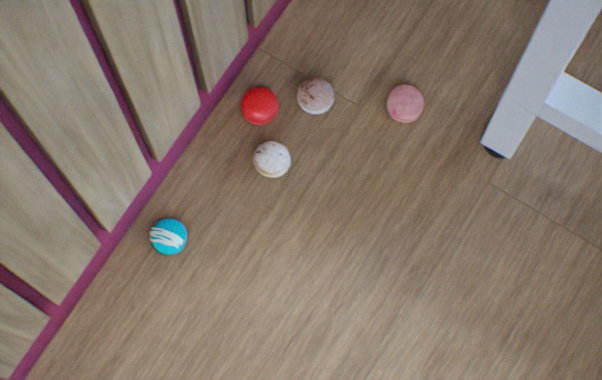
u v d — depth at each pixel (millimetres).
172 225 1256
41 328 1138
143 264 1267
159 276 1263
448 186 1293
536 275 1261
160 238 1250
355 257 1268
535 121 1317
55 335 1243
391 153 1305
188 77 1119
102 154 1012
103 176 1050
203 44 1102
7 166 829
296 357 1235
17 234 927
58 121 872
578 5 886
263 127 1316
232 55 1219
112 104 963
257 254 1270
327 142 1310
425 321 1246
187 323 1247
